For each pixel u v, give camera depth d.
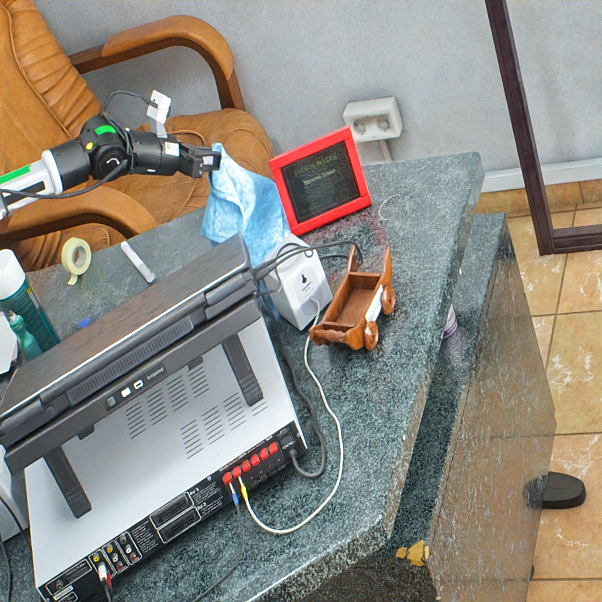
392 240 2.104
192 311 1.745
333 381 1.918
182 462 1.794
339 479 1.776
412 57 3.101
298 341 2.004
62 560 1.735
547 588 2.505
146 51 3.102
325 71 3.180
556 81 3.059
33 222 2.678
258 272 1.795
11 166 2.894
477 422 2.168
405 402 1.843
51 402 1.717
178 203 2.931
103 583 1.723
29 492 1.848
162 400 1.897
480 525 2.161
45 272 2.349
